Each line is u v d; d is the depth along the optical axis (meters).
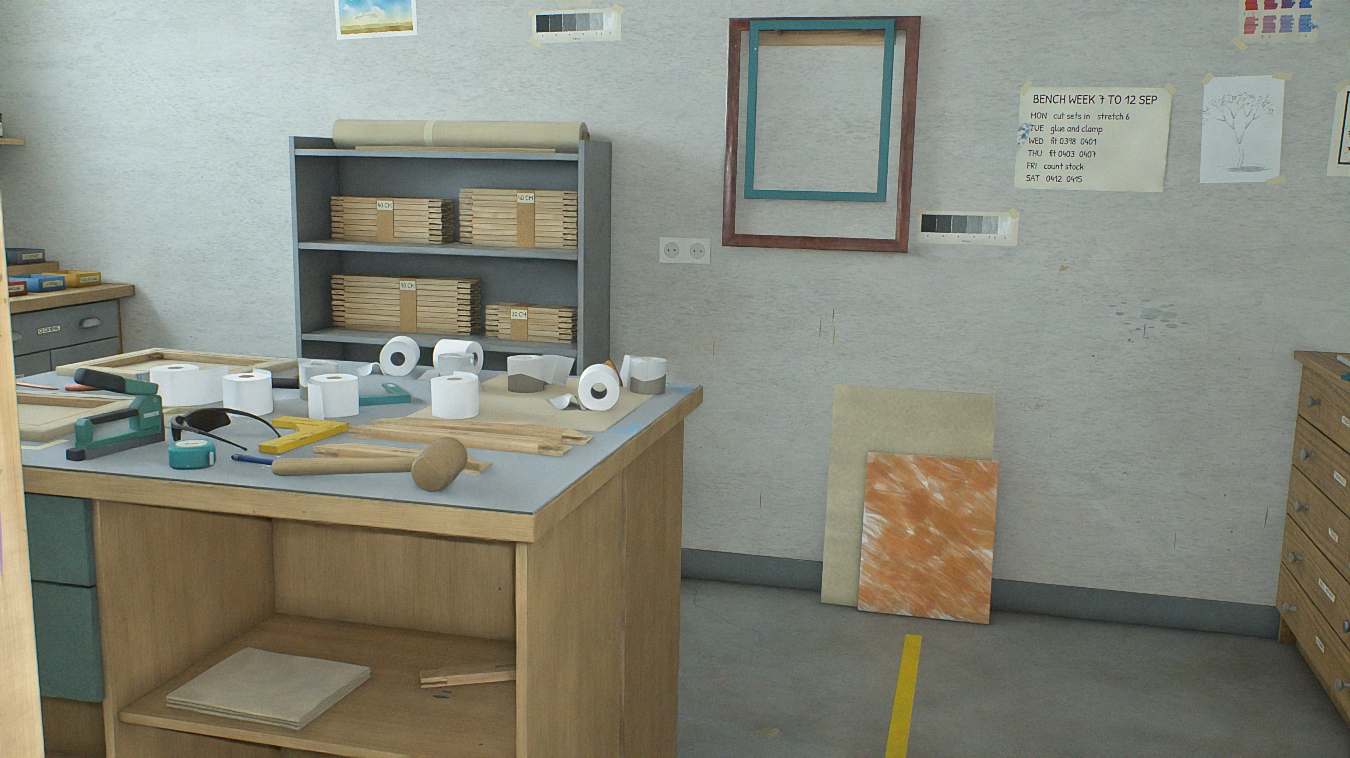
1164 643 3.591
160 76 4.280
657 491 2.450
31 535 1.927
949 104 3.633
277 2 4.121
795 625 3.677
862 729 3.007
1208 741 2.978
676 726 2.756
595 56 3.878
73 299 4.149
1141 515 3.692
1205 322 3.556
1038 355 3.690
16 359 3.965
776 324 3.876
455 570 2.305
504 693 2.075
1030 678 3.327
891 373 3.810
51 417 2.201
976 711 3.118
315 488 1.770
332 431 2.100
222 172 4.282
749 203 3.833
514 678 2.128
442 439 1.816
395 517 1.722
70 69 4.366
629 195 3.926
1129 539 3.713
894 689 3.240
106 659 1.955
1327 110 3.384
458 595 2.312
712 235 3.880
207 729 1.943
